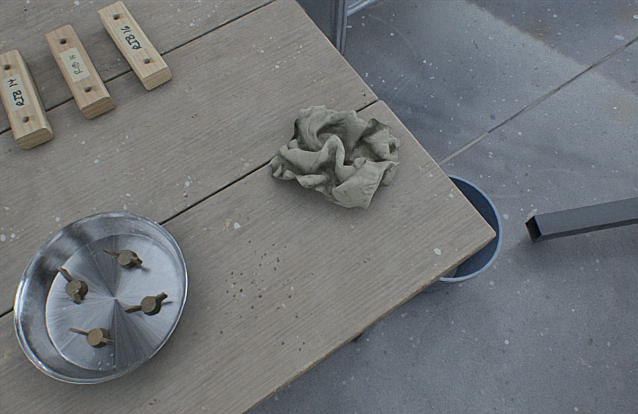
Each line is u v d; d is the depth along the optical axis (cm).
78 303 41.0
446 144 144.6
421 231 46.4
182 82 54.2
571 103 150.4
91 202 48.0
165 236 42.4
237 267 45.0
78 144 50.9
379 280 44.4
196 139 51.0
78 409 40.0
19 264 45.4
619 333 121.2
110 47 56.5
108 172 49.4
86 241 44.6
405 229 46.5
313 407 114.6
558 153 143.0
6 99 50.9
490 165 141.5
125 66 55.3
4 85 51.4
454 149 143.9
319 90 53.5
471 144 144.7
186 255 45.6
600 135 145.5
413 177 48.8
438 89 153.1
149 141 51.0
